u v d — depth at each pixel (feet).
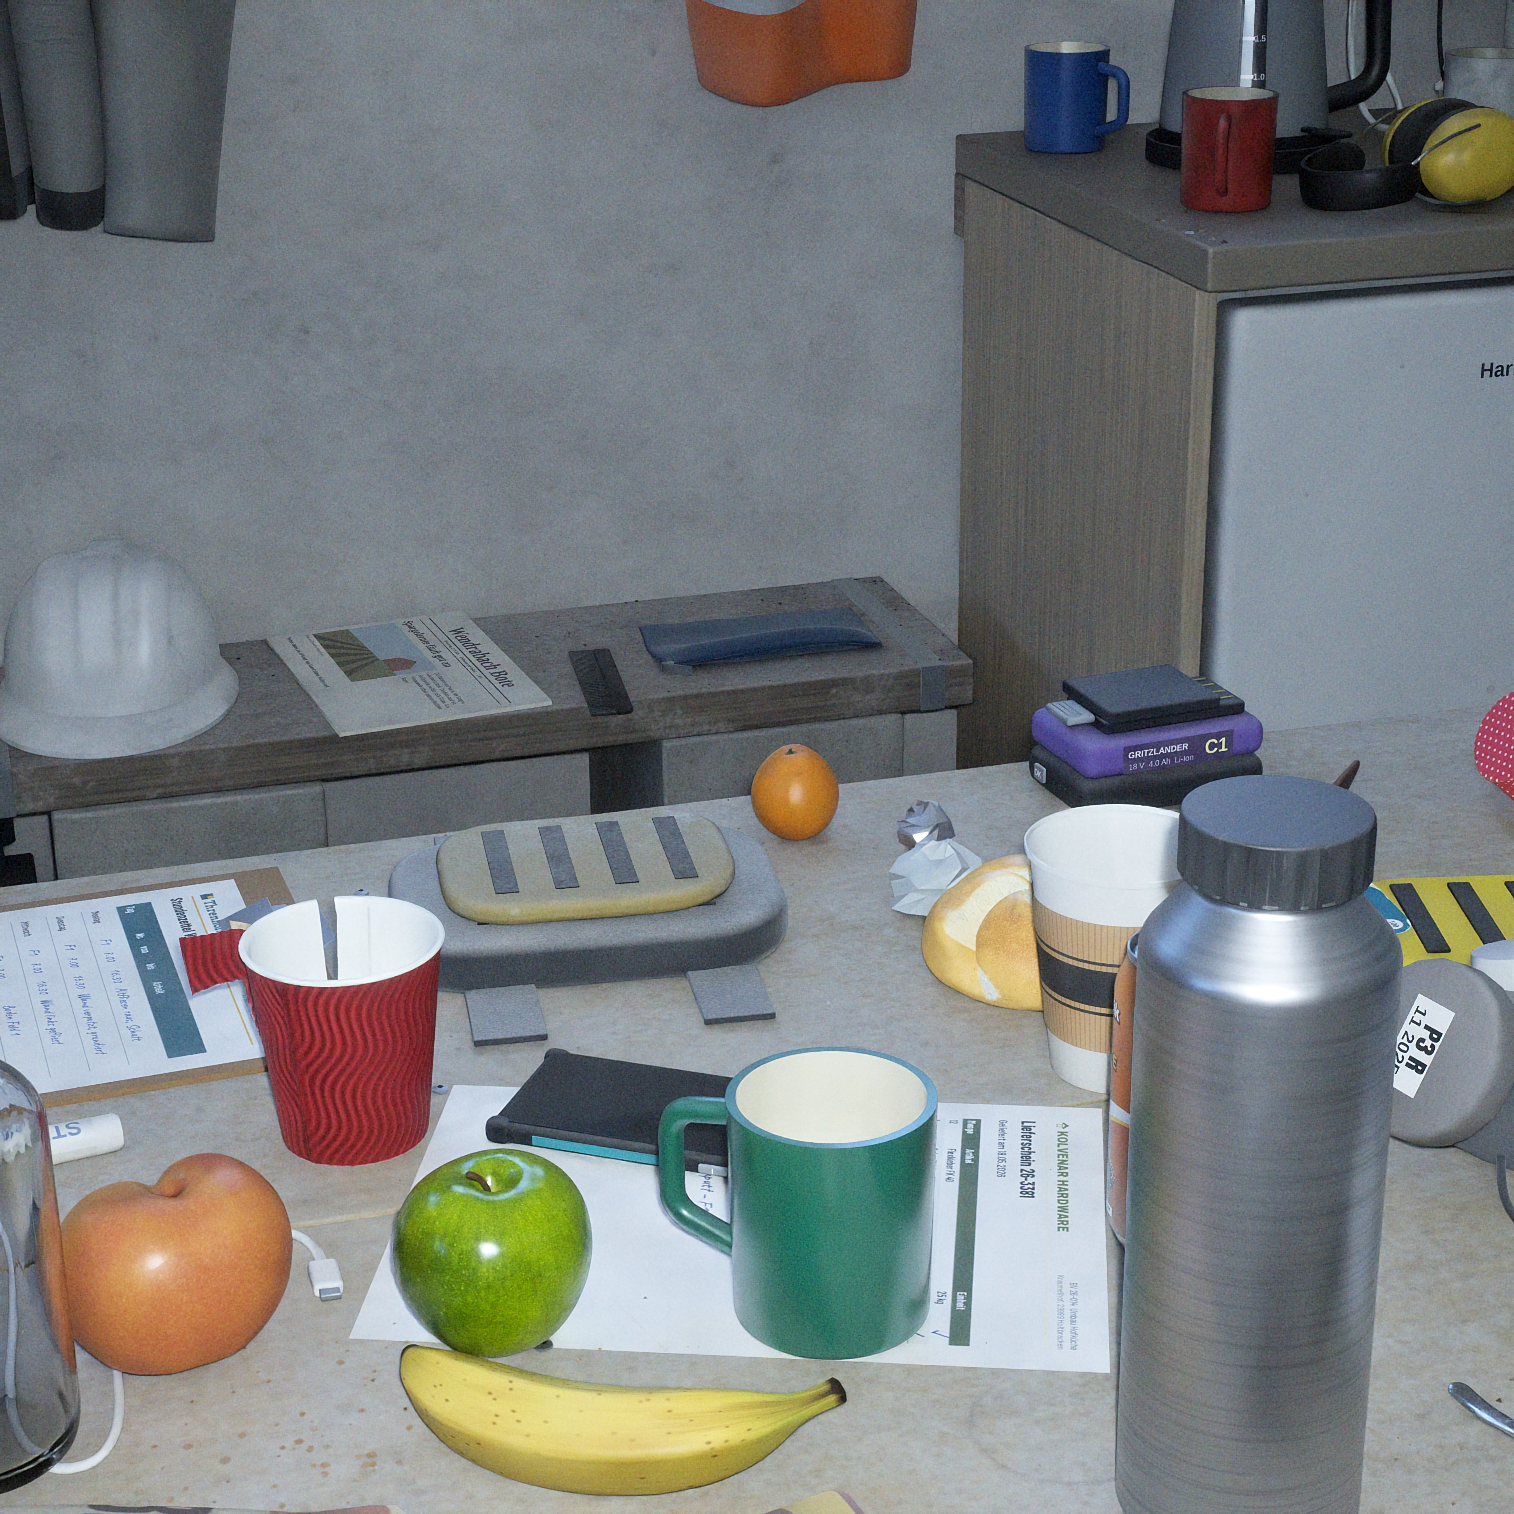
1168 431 7.956
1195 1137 3.023
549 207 9.035
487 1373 3.380
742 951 4.627
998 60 9.284
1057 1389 3.539
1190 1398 3.137
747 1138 3.522
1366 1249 3.096
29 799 8.180
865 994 4.570
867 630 9.103
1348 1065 2.975
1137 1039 3.087
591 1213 3.945
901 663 8.873
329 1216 3.947
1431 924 4.675
